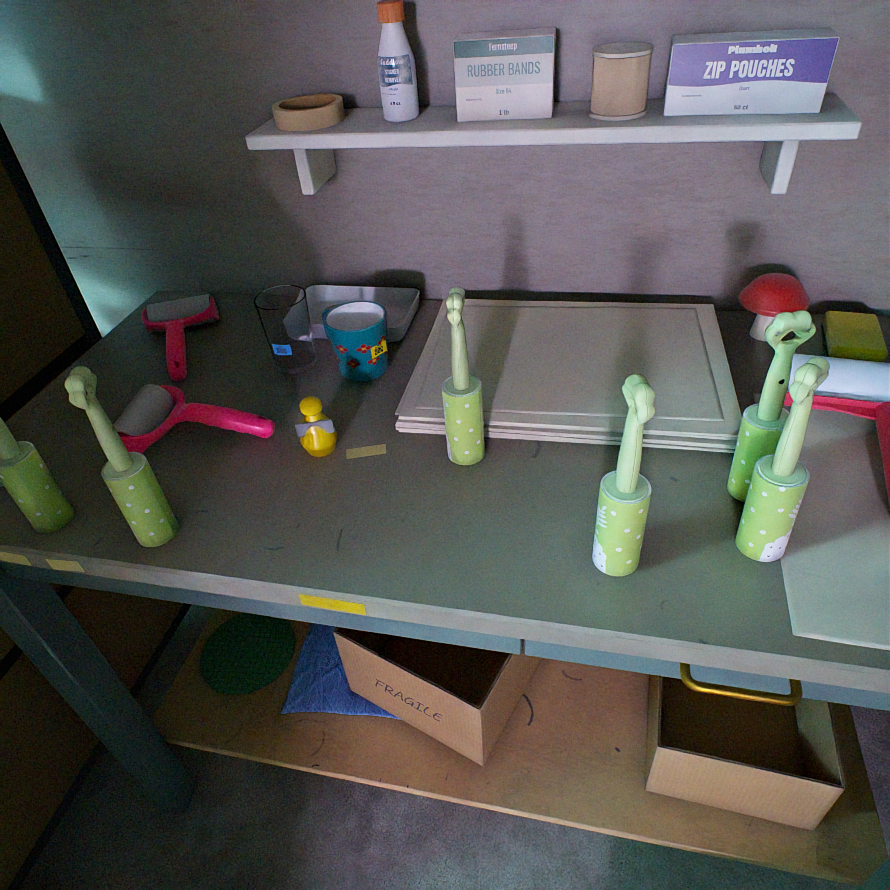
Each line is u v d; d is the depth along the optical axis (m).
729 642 0.576
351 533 0.712
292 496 0.765
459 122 0.835
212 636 1.406
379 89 0.919
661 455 0.768
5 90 1.044
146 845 1.287
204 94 0.978
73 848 1.294
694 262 0.978
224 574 0.682
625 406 0.795
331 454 0.818
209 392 0.947
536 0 0.812
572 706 1.228
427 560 0.675
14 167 1.032
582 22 0.816
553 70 0.787
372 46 0.886
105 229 1.173
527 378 0.857
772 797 1.004
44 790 1.203
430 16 0.848
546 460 0.777
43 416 0.933
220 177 1.058
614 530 0.601
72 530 0.750
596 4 0.801
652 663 0.674
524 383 0.849
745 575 0.629
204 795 1.352
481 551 0.678
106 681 1.069
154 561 0.704
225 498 0.771
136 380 0.988
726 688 0.619
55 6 0.943
